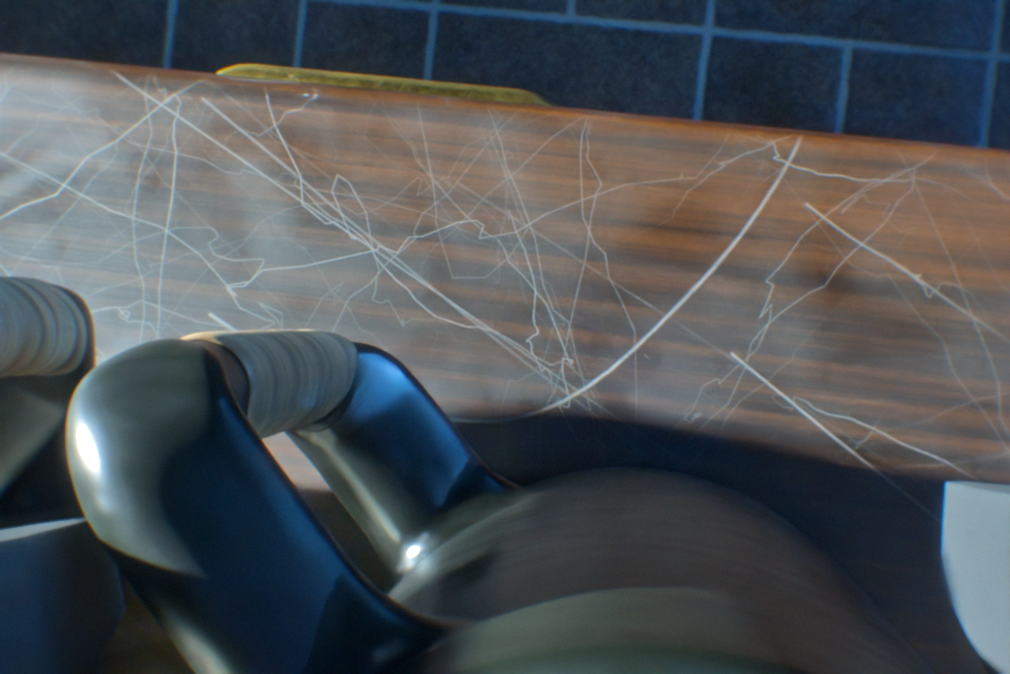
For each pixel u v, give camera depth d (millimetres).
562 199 178
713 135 176
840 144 174
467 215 179
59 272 186
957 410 172
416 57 1070
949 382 172
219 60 1090
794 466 174
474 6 1064
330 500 182
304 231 182
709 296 175
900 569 173
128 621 185
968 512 92
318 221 182
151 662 185
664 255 176
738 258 175
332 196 181
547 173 178
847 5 1029
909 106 1024
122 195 185
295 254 182
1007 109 1015
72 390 155
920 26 1023
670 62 1046
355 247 181
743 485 175
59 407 157
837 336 173
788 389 174
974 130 1018
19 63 188
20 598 83
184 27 1093
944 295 172
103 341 185
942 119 1021
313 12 1080
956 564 95
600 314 177
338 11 1077
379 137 180
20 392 154
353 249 181
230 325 183
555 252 178
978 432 171
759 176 174
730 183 175
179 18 1094
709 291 175
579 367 177
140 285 185
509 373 179
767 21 1036
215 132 183
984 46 1017
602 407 177
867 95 1028
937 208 172
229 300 183
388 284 181
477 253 179
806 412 174
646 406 176
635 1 1049
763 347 175
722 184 175
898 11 1024
